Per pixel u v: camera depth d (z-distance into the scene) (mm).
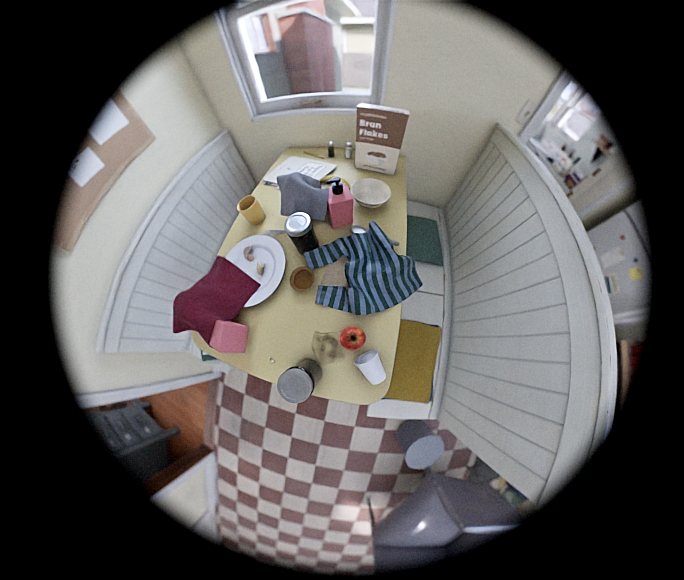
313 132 673
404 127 432
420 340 706
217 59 232
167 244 506
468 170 681
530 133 336
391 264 442
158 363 478
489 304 492
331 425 899
